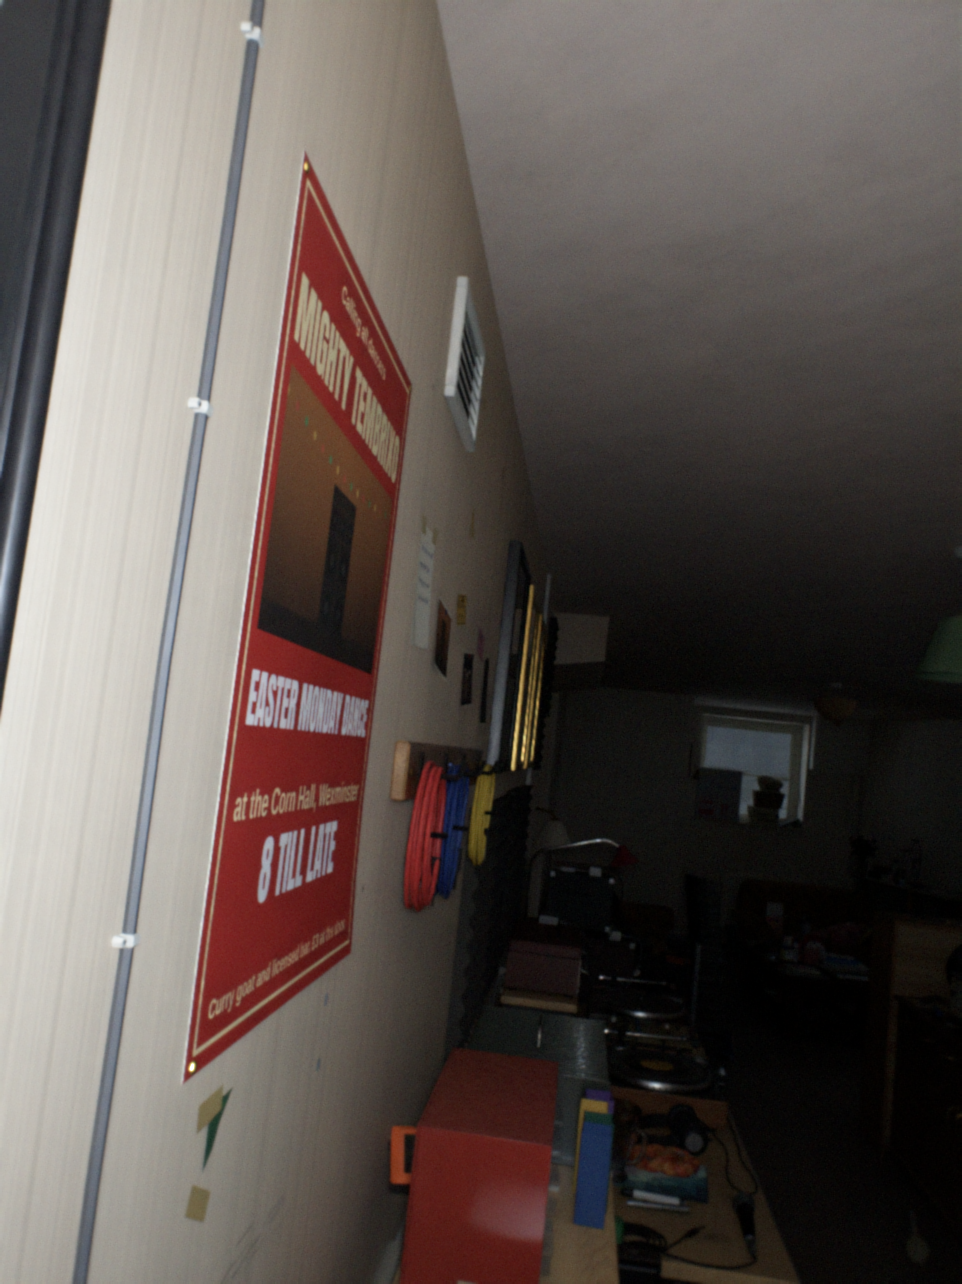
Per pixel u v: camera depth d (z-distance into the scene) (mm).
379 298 901
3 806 388
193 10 484
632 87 1119
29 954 417
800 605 4261
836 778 10938
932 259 1410
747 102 1124
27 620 393
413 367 1078
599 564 3842
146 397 474
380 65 831
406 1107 1553
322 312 734
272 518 667
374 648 1015
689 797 11076
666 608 4721
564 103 1159
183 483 524
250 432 614
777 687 8101
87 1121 484
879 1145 4967
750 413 2081
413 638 1230
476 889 2130
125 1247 543
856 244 1393
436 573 1356
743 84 1095
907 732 10161
